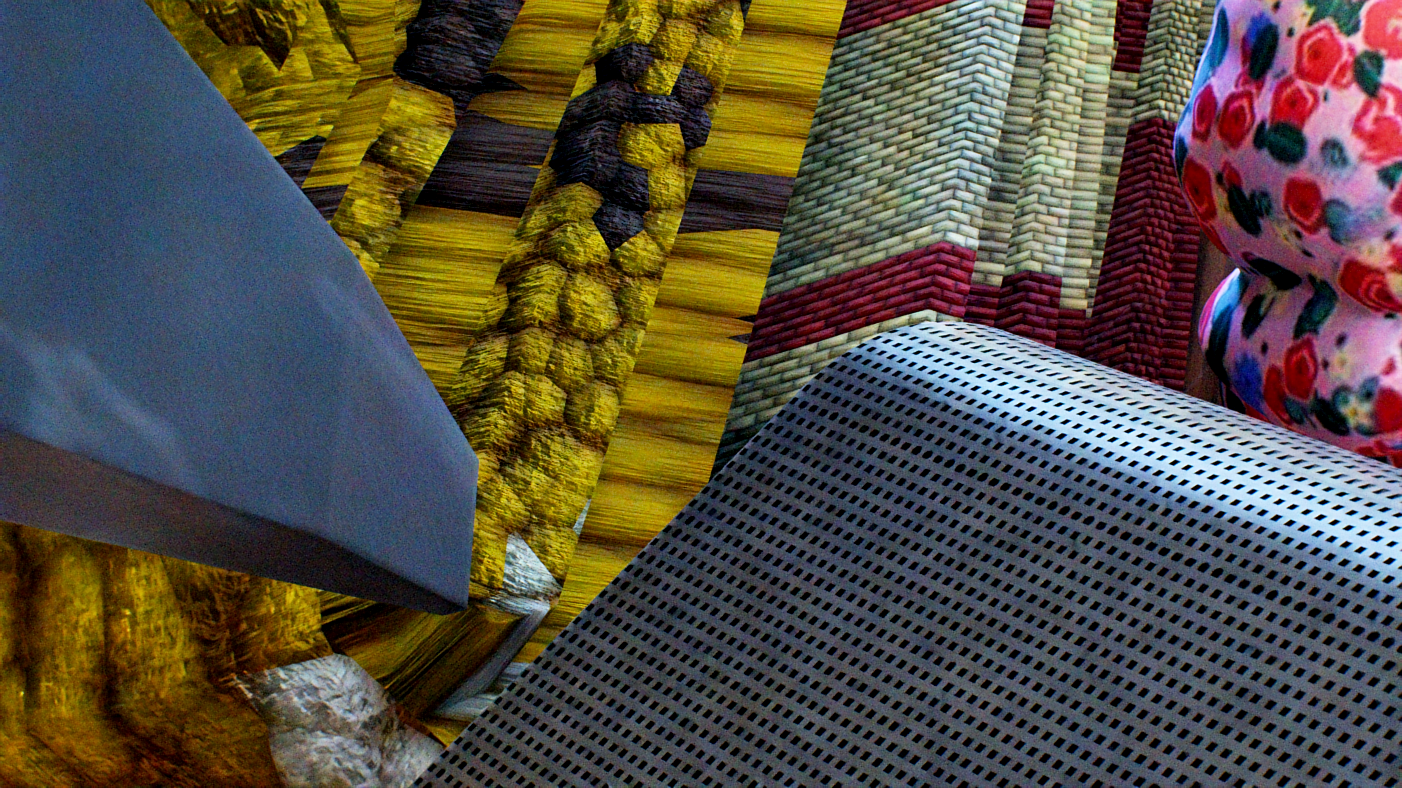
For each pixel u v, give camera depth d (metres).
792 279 0.437
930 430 0.266
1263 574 0.234
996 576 0.249
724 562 0.267
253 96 0.363
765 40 0.453
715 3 0.435
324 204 0.351
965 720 0.239
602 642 0.268
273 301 0.189
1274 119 0.340
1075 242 0.446
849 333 0.422
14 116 0.175
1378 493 0.239
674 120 0.419
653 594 0.269
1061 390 0.264
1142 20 0.501
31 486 0.174
